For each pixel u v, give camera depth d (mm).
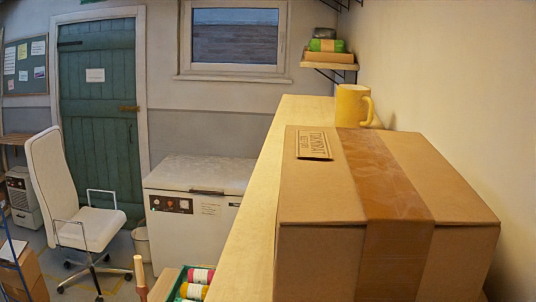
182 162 3074
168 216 2781
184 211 2749
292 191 307
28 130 3443
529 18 277
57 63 3212
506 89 349
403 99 817
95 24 3097
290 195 301
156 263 2925
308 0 2883
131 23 3075
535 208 277
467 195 299
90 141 3439
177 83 3173
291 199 294
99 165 3505
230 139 3279
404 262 265
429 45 629
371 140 432
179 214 2767
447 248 262
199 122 3258
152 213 2787
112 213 2835
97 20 3086
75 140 3452
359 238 262
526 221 292
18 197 3296
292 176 335
